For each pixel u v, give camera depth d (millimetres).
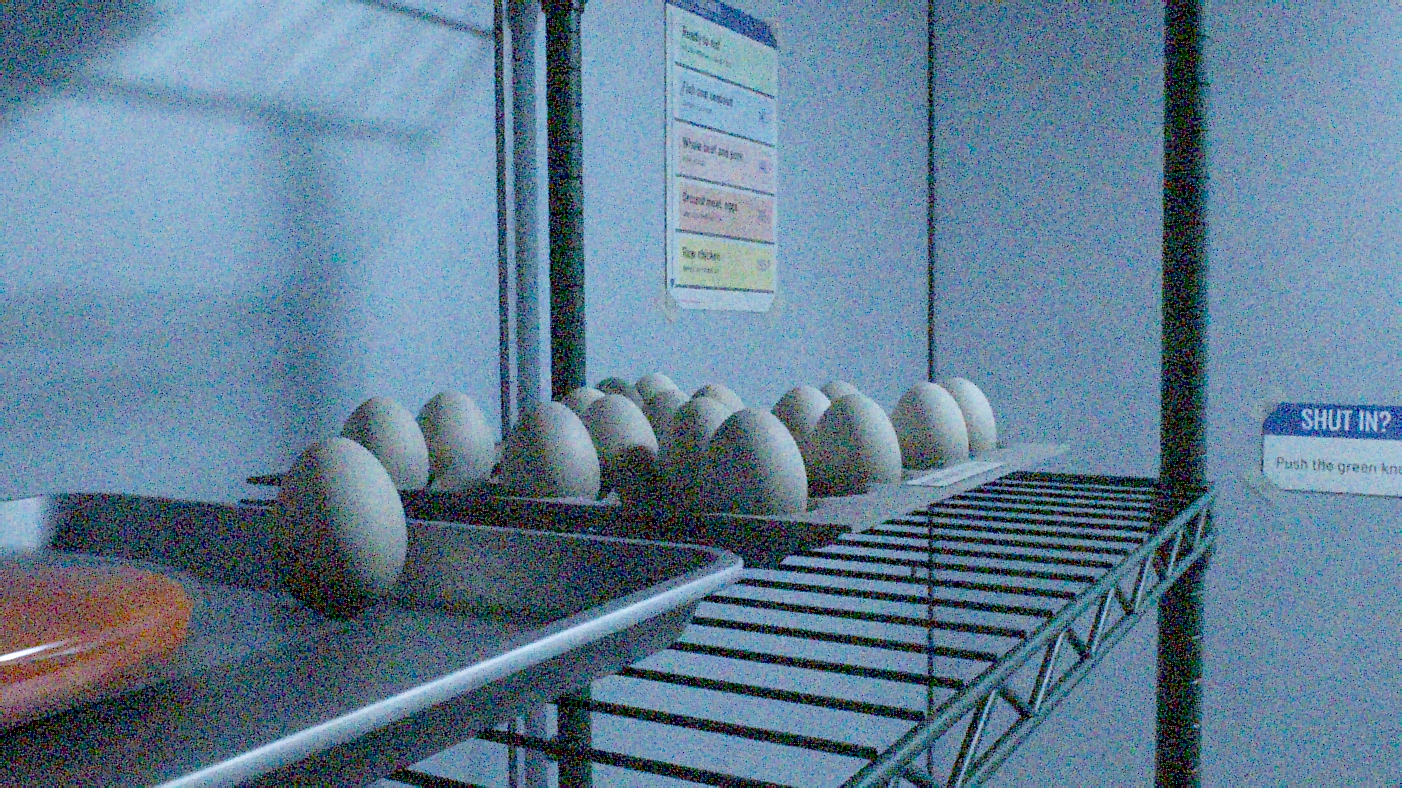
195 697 321
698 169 1131
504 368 904
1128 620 513
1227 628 1503
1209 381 1497
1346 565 1436
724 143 1170
